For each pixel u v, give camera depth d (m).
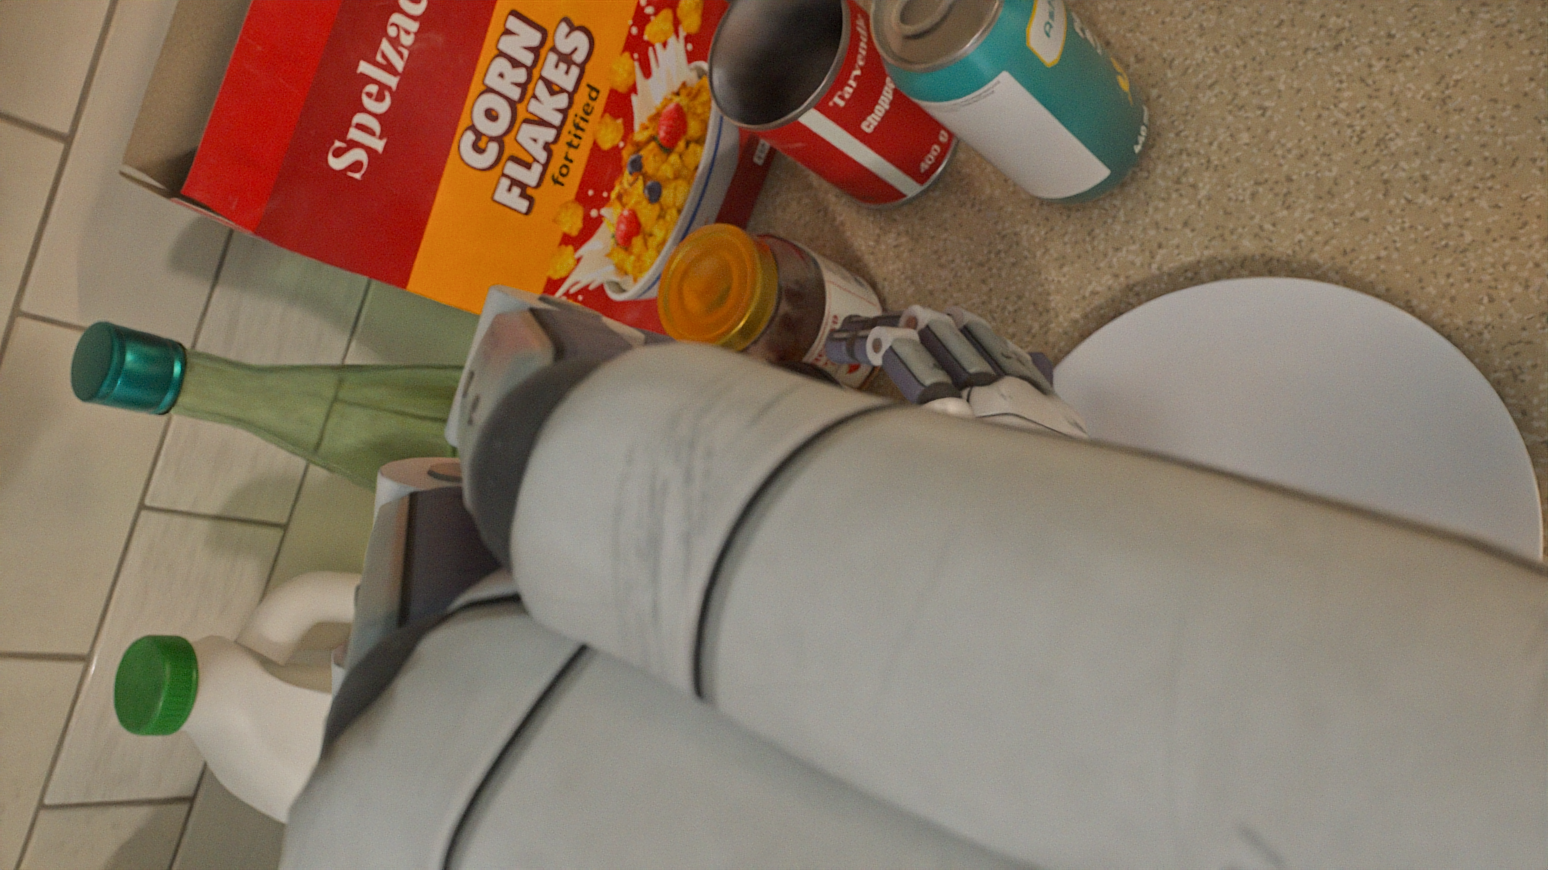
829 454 0.060
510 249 0.581
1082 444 0.060
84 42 0.522
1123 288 0.558
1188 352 0.528
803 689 0.057
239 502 0.634
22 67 0.508
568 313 0.099
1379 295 0.496
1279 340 0.507
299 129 0.489
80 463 0.570
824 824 0.056
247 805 0.691
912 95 0.478
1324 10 0.528
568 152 0.585
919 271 0.622
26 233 0.526
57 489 0.566
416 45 0.511
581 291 0.622
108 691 0.612
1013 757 0.052
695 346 0.070
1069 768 0.051
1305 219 0.518
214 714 0.526
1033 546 0.054
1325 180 0.516
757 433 0.062
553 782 0.062
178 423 0.598
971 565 0.054
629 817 0.059
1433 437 0.469
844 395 0.066
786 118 0.545
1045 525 0.055
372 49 0.499
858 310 0.598
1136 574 0.052
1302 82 0.528
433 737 0.067
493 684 0.067
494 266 0.578
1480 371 0.471
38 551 0.567
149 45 0.540
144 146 0.508
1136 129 0.540
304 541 0.668
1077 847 0.051
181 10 0.500
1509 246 0.473
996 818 0.053
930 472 0.058
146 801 0.646
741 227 0.690
